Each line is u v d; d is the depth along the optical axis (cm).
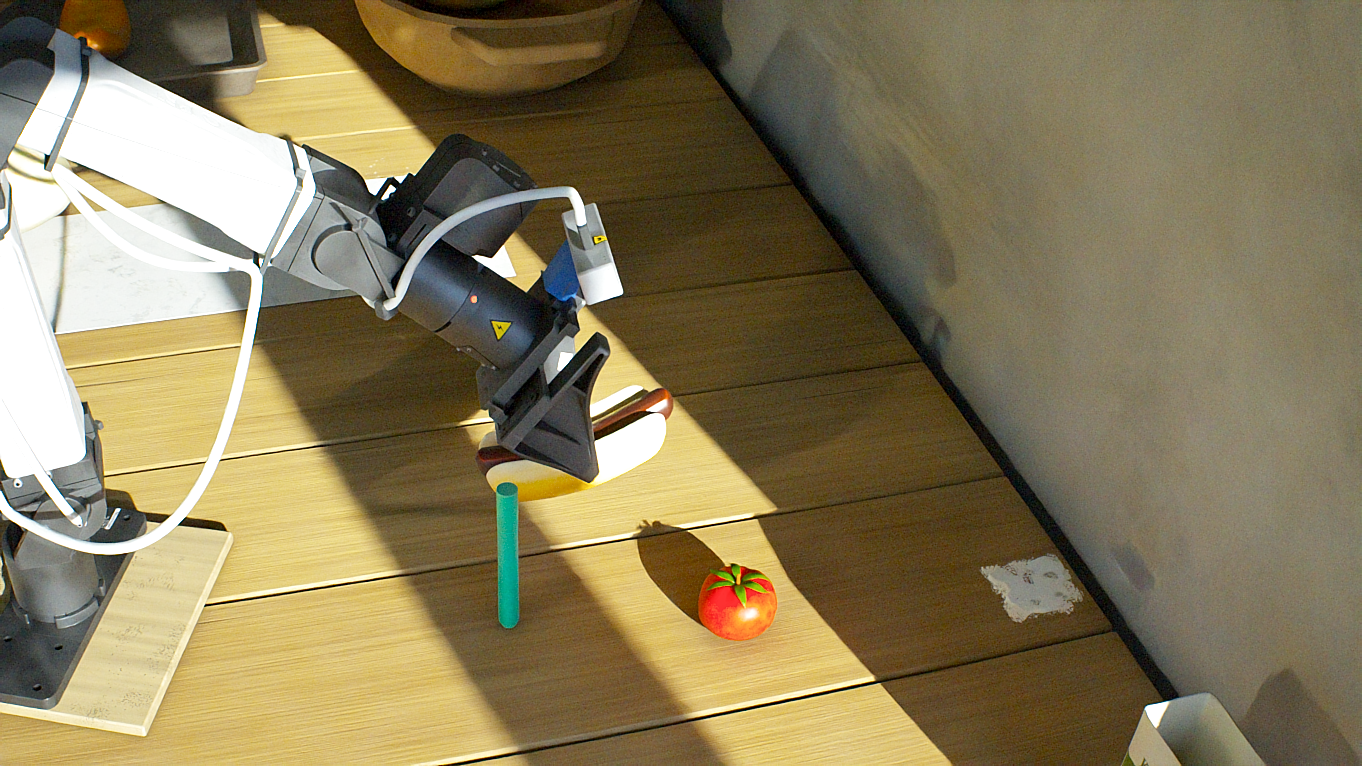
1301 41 90.1
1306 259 92.9
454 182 99.6
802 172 172.0
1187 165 103.6
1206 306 103.8
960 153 135.6
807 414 136.2
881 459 131.7
